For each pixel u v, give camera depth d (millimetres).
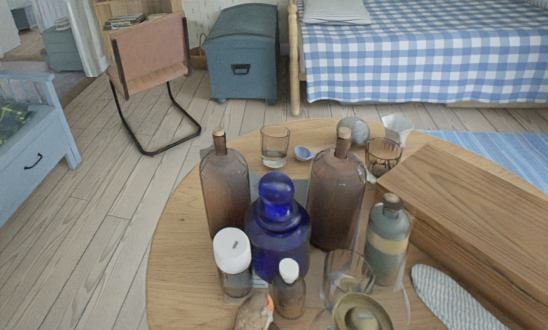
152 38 1758
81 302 1169
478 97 1582
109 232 1468
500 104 1674
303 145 784
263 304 365
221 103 2356
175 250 584
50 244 1450
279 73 2609
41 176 1681
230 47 2102
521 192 448
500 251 382
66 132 1900
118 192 1707
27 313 1154
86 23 3089
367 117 1873
